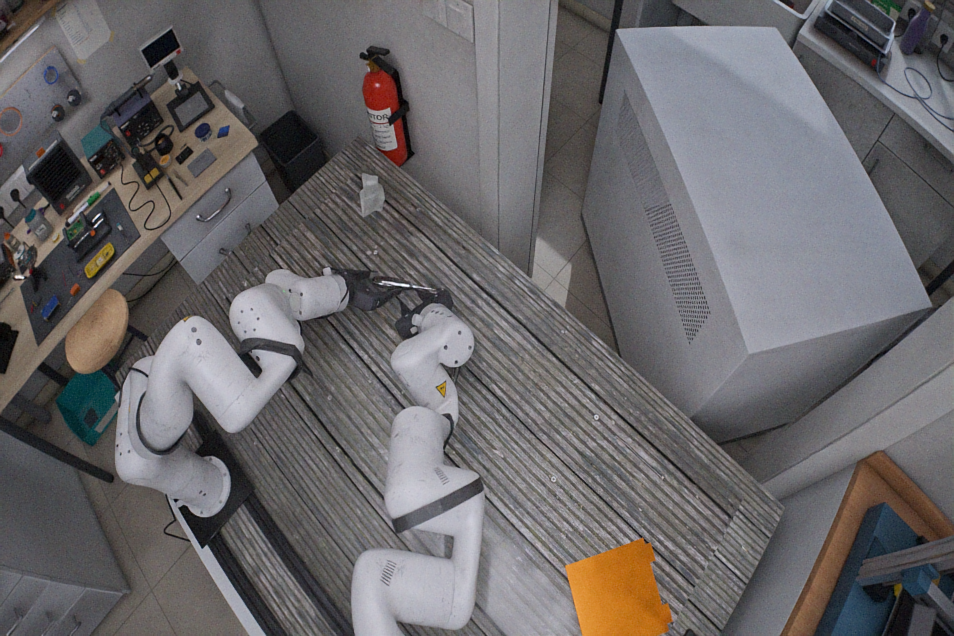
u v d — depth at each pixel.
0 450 1.335
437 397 0.890
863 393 0.951
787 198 1.138
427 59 1.281
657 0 2.116
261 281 1.321
